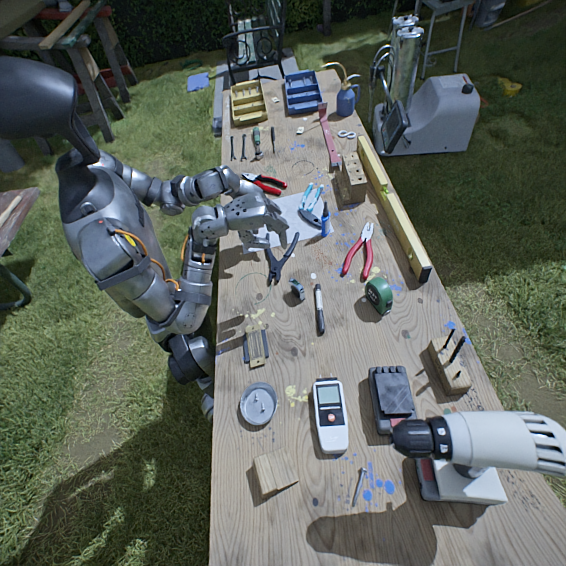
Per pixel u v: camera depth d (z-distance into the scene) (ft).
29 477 4.686
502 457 1.306
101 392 5.330
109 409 5.073
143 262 1.886
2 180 9.838
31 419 5.139
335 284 2.873
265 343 2.586
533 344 4.810
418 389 2.256
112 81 11.739
